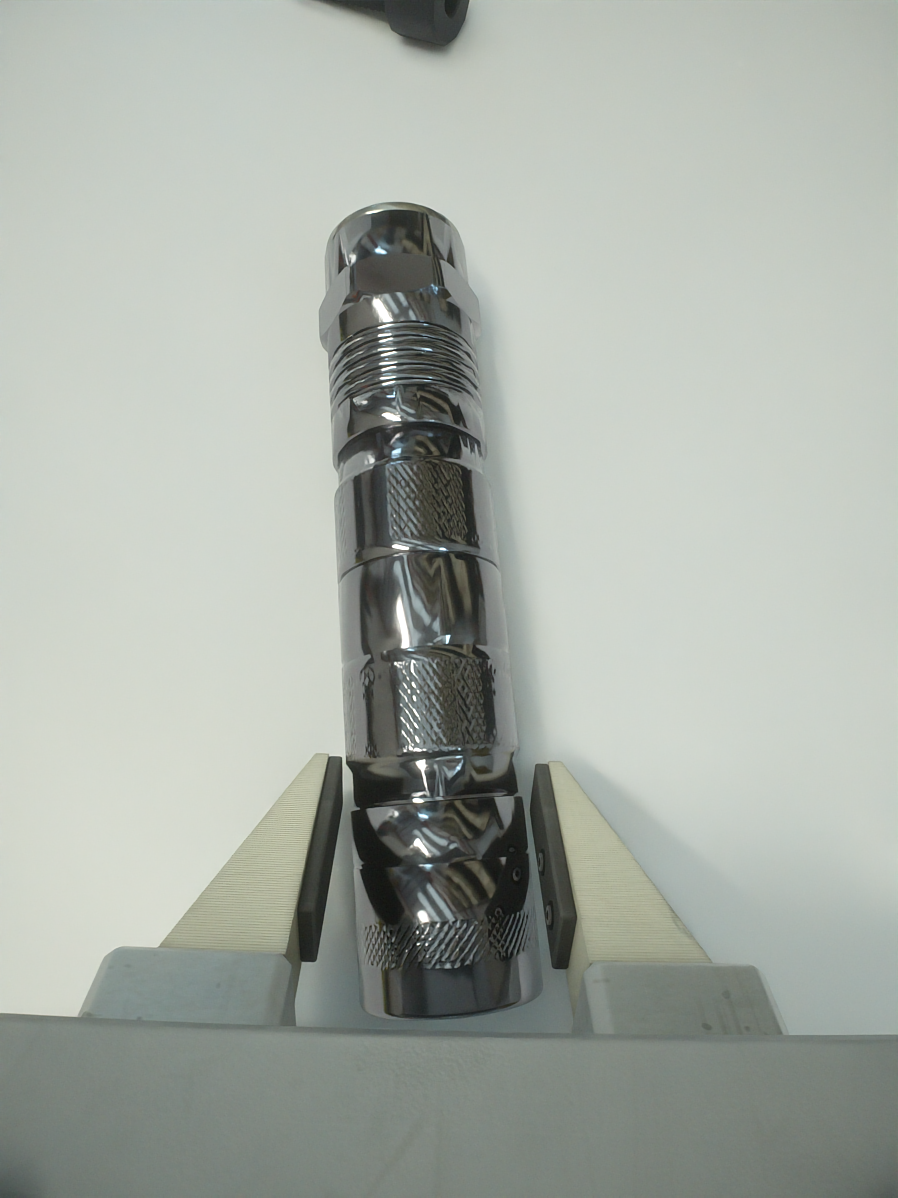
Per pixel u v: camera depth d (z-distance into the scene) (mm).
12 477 142
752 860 123
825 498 142
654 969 80
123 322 152
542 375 149
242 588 136
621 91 170
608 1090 56
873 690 131
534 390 148
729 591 136
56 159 164
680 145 166
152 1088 55
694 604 136
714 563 138
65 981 117
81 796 125
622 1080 57
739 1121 54
